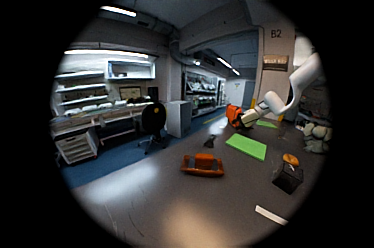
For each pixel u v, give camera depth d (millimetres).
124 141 1695
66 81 837
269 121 877
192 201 195
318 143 267
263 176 250
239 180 253
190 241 100
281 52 697
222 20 1138
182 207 178
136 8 974
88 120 949
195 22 1524
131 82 1917
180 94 3042
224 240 97
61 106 874
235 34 1110
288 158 279
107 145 1465
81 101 1105
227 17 1056
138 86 1926
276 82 865
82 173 727
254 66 4369
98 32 919
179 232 118
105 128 1654
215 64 4333
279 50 706
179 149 427
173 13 1289
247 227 113
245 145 439
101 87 1404
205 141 503
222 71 5134
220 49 3072
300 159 278
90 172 798
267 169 276
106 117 1164
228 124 764
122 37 1310
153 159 347
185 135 2140
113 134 1625
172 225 132
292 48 583
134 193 195
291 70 684
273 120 920
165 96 2882
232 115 669
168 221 140
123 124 1988
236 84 5809
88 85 1097
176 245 91
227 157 372
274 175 241
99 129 1546
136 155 1350
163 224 132
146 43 1754
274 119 988
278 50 714
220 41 1409
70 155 709
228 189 226
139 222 125
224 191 221
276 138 505
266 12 504
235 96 6111
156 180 253
